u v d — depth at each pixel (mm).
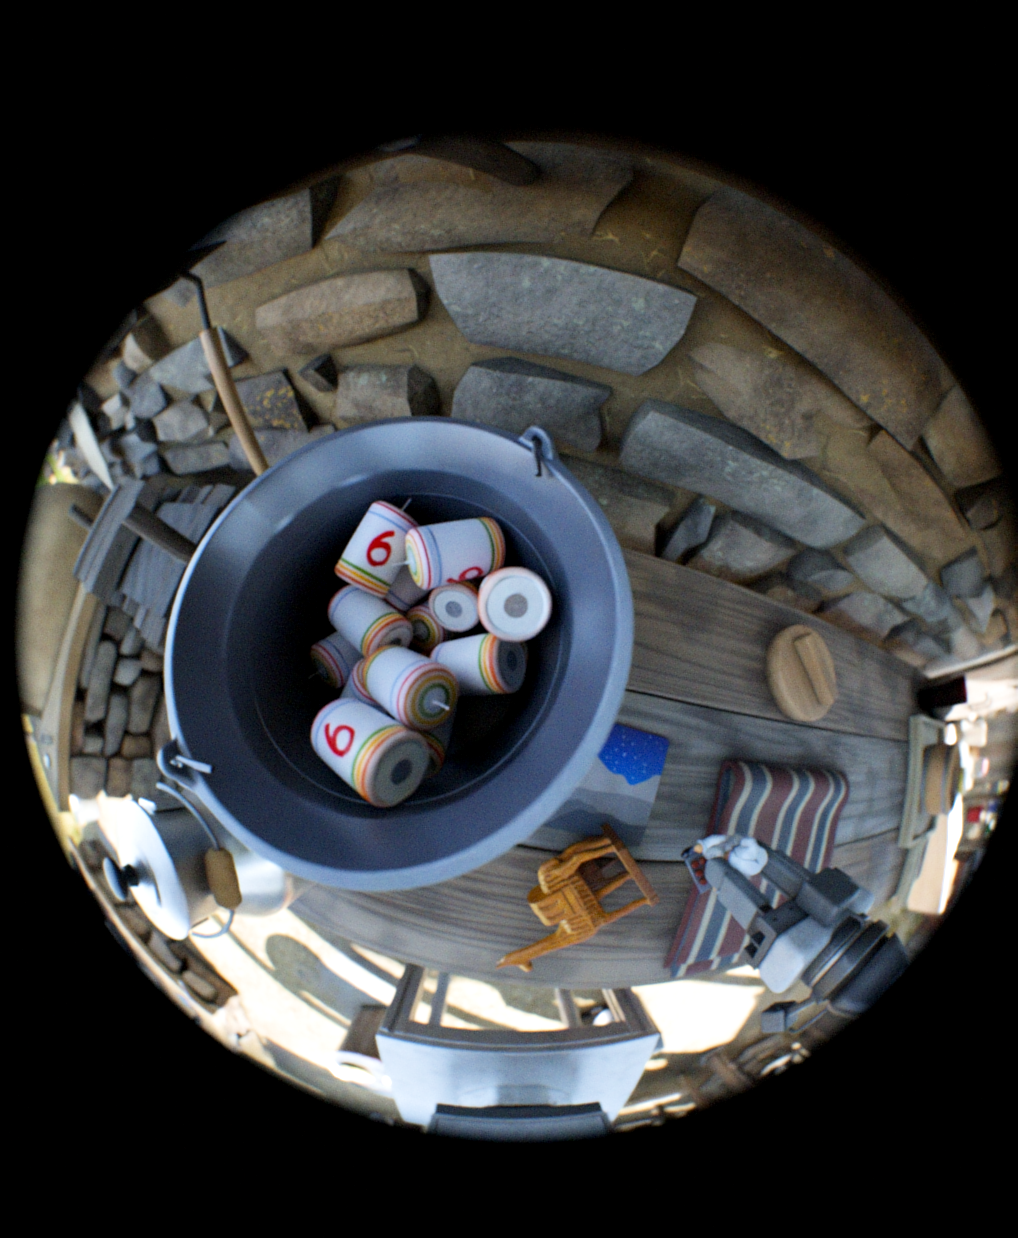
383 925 256
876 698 393
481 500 242
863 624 469
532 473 197
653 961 254
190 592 138
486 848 109
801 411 208
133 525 198
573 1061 162
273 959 654
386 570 235
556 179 73
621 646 145
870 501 258
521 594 197
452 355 285
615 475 409
